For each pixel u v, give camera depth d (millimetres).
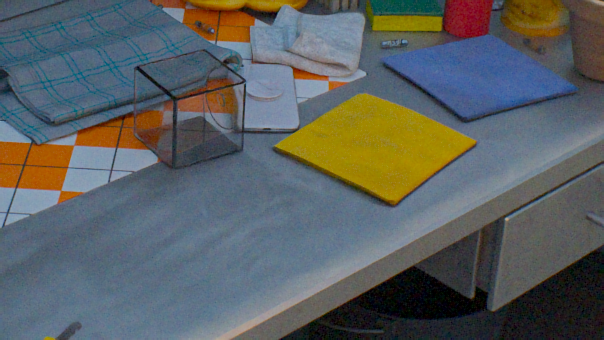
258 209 1253
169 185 1286
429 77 1475
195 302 1128
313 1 1662
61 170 1304
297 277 1161
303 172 1312
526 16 1579
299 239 1212
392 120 1390
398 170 1305
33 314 1109
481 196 1281
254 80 1446
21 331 1090
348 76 1488
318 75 1488
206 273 1164
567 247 1426
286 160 1331
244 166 1319
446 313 1950
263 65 1491
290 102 1418
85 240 1203
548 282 2401
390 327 1683
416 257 1234
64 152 1333
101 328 1095
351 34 1542
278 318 1127
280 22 1595
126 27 1559
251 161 1328
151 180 1293
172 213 1244
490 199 1284
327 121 1388
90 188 1277
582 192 1404
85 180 1289
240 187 1286
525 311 2326
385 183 1283
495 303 1367
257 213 1247
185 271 1166
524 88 1460
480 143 1368
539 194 1342
